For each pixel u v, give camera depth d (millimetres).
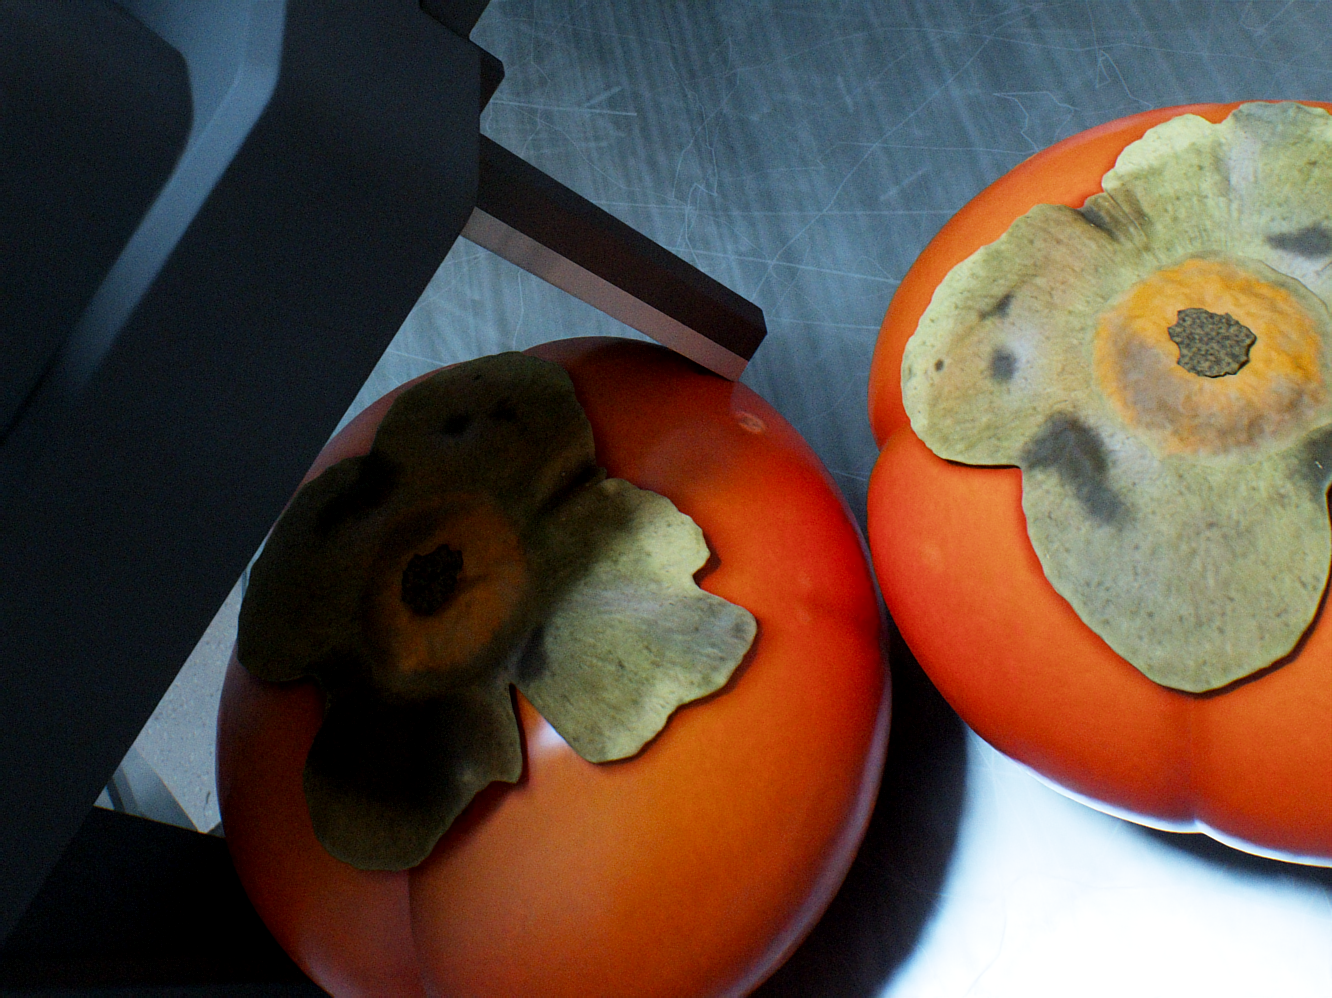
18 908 125
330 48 119
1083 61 225
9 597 115
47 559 116
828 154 235
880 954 173
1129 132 163
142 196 112
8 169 106
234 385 120
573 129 259
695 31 260
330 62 119
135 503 118
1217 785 134
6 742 119
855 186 230
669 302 165
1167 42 221
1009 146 222
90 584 119
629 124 254
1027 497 141
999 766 178
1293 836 133
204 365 117
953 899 173
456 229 126
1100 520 137
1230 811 135
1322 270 140
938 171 225
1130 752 137
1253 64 214
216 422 120
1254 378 135
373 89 121
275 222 117
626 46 264
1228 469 135
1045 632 139
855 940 174
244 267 116
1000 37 234
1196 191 149
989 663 144
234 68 114
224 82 114
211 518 123
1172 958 161
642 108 255
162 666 125
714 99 250
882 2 247
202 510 122
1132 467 137
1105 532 136
